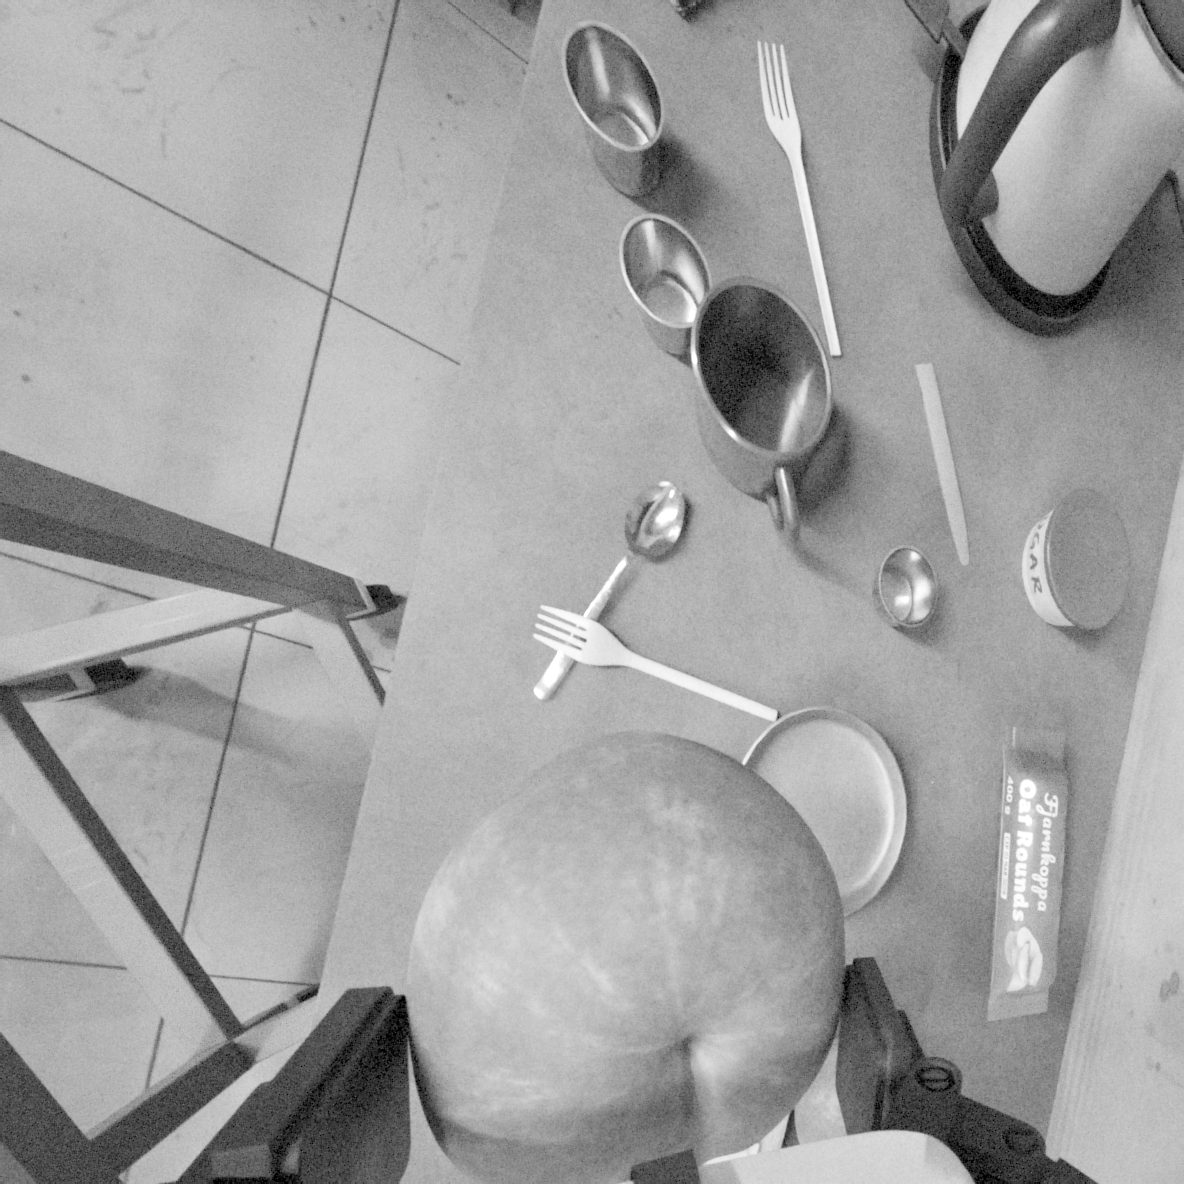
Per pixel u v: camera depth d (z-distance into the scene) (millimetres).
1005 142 365
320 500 889
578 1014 105
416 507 943
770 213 423
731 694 433
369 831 344
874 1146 98
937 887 543
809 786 466
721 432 353
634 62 344
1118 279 587
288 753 895
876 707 497
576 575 384
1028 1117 624
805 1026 136
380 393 911
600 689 396
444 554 350
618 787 117
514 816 110
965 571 529
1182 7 340
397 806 349
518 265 356
